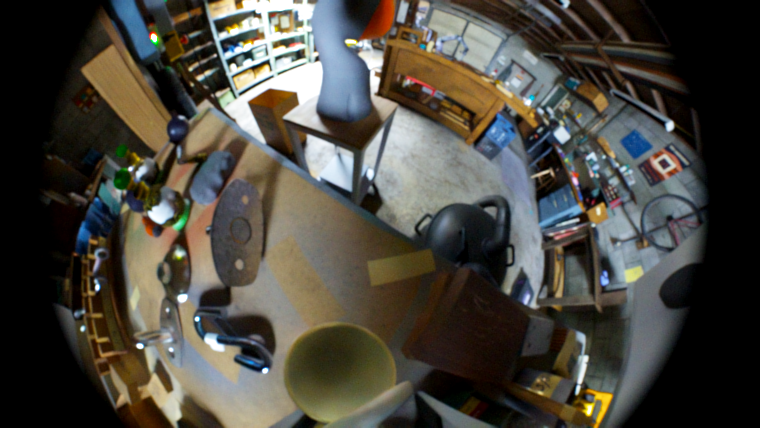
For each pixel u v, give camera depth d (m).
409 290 0.127
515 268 1.082
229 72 1.292
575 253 0.816
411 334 0.105
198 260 0.095
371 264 0.134
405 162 1.417
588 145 0.849
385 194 1.227
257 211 0.125
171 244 0.087
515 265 1.097
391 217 1.146
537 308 0.868
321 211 0.150
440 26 2.539
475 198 1.374
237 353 0.065
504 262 0.465
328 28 0.230
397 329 0.109
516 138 2.522
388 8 0.190
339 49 0.298
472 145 1.806
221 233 0.079
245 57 1.435
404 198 1.238
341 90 0.410
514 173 1.774
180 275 0.072
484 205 0.655
